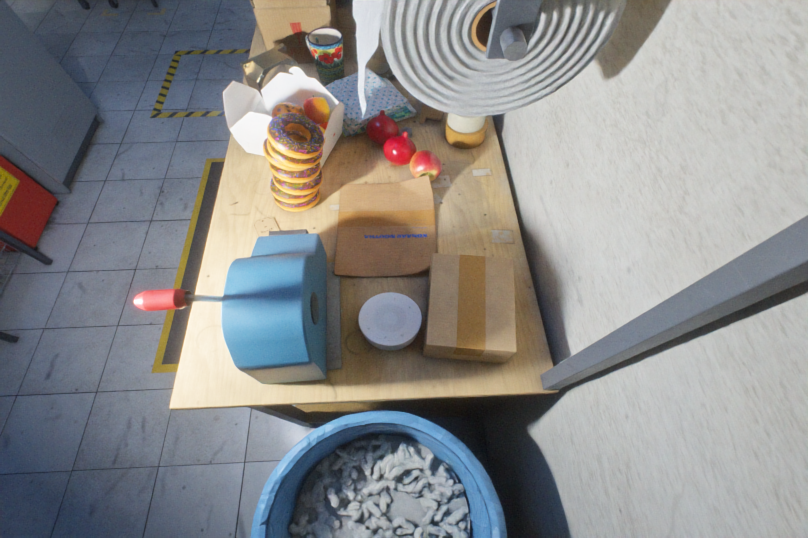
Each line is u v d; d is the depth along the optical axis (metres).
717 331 0.388
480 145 1.034
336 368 0.739
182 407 0.710
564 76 0.487
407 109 1.054
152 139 2.254
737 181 0.358
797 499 0.318
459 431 1.504
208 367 0.745
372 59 1.179
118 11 2.899
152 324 1.708
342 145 1.031
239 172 0.983
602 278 0.593
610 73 0.548
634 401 0.528
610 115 0.552
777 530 0.336
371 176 0.979
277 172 0.812
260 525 0.680
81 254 1.876
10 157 1.805
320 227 0.903
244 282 0.590
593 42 0.450
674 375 0.450
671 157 0.439
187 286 1.790
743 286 0.305
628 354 0.486
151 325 1.704
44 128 1.889
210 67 2.580
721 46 0.368
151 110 2.373
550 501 0.841
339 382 0.733
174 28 2.795
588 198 0.623
